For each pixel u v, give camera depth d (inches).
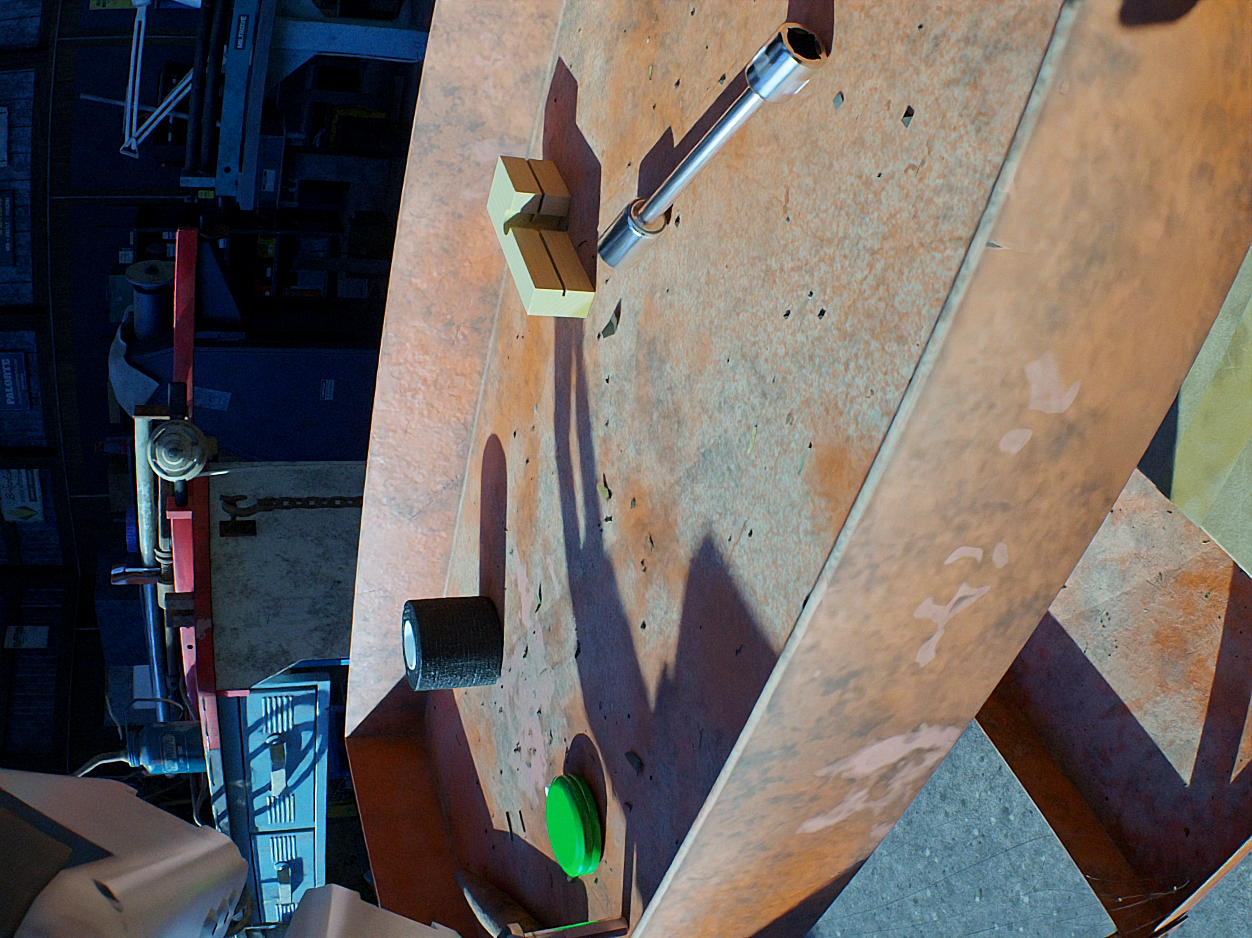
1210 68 4.56
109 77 229.90
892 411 9.49
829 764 7.94
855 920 57.04
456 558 25.75
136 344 153.38
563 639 18.25
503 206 17.72
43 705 286.48
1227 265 5.72
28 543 320.96
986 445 5.92
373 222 198.79
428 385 22.49
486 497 22.93
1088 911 39.84
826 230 10.41
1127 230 5.15
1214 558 29.76
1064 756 36.09
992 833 46.51
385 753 29.45
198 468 58.85
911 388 5.42
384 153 184.90
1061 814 34.05
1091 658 35.05
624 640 15.63
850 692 7.26
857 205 9.88
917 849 51.99
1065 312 5.40
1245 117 4.90
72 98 228.74
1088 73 4.33
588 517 16.98
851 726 7.63
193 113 82.50
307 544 65.28
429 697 29.49
